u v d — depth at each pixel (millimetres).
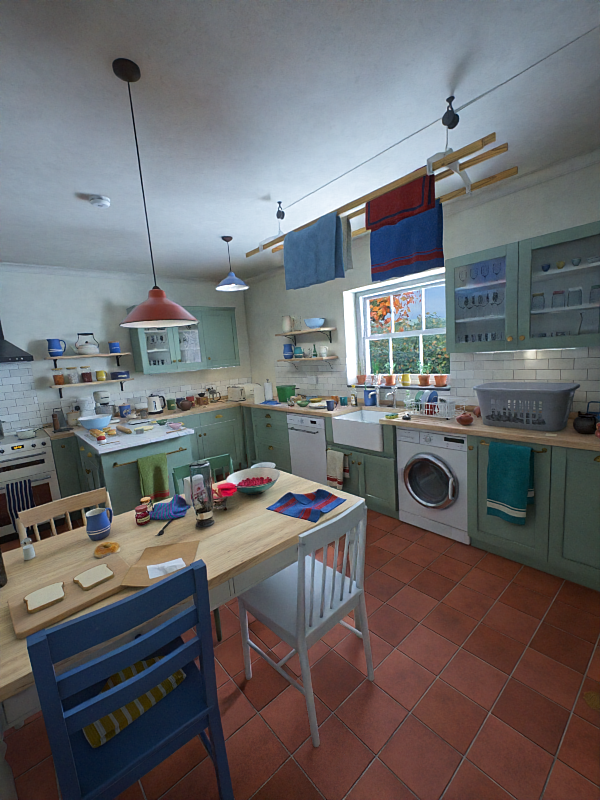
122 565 1302
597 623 1846
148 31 1161
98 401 3714
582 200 2257
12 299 3561
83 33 1151
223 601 1305
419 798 1195
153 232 2959
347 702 1534
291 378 4743
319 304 4151
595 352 2319
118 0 1055
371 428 3049
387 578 2328
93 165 1909
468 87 1533
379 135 1834
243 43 1233
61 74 1304
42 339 3742
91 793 897
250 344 5376
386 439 2976
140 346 4079
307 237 2114
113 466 2723
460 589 2174
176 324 1583
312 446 3707
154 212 2566
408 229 2029
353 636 1882
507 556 2436
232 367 5258
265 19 1151
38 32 1136
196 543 1453
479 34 1269
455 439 2549
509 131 1888
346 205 1884
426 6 1148
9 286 3539
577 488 2021
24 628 1020
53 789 1298
